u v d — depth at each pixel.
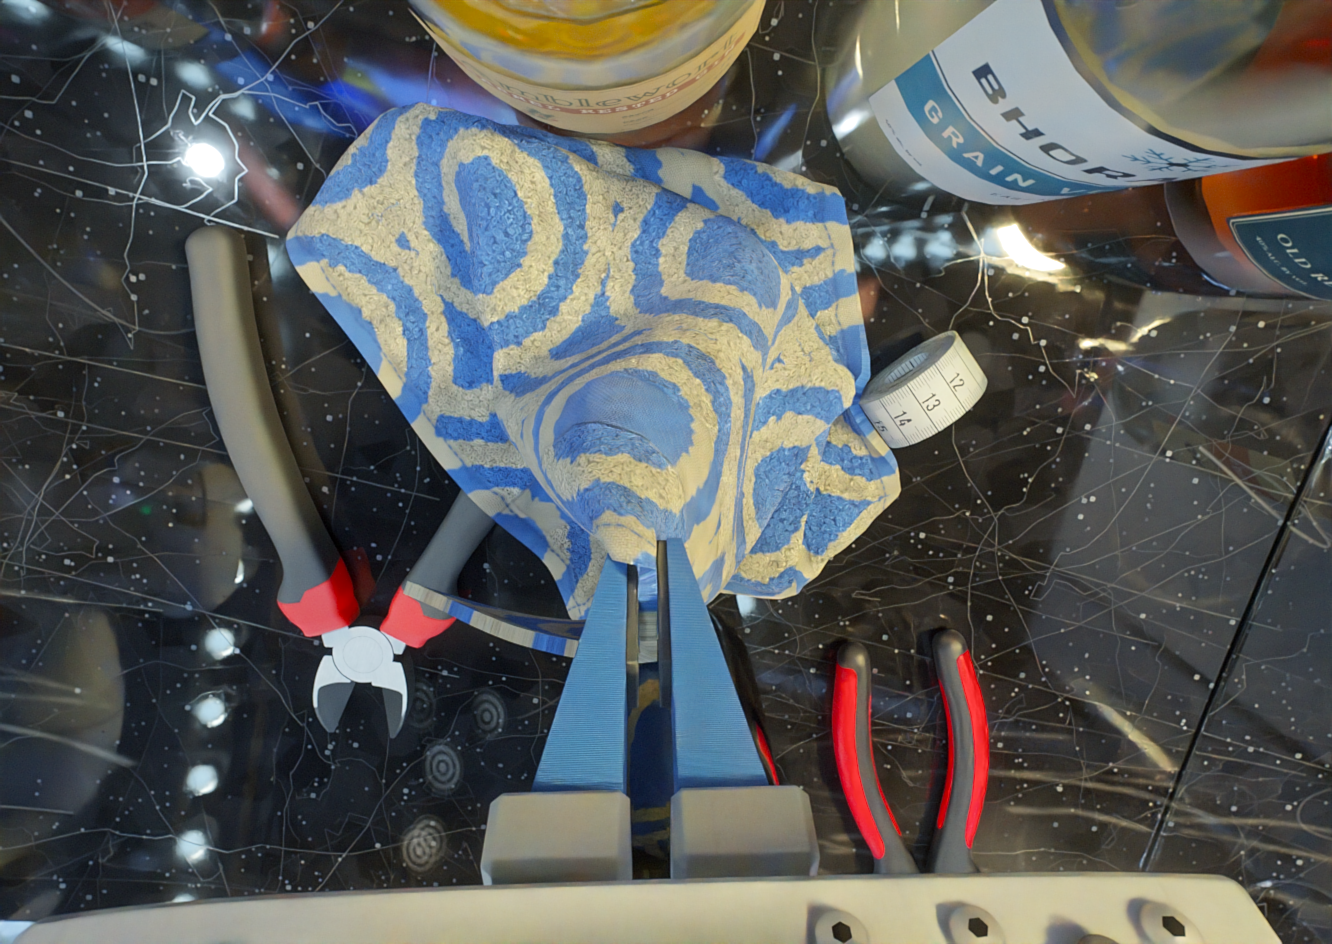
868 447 0.294
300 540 0.295
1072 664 0.329
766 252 0.265
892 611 0.323
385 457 0.307
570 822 0.117
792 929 0.099
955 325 0.299
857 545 0.317
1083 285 0.296
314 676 0.326
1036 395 0.305
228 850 0.342
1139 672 0.330
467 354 0.281
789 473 0.282
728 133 0.283
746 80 0.279
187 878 0.345
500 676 0.327
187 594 0.318
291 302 0.294
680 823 0.117
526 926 0.099
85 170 0.283
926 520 0.315
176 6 0.273
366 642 0.307
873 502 0.301
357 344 0.286
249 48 0.276
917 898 0.102
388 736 0.332
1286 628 0.327
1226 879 0.105
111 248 0.289
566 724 0.133
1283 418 0.308
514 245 0.252
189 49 0.276
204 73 0.277
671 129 0.283
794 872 0.114
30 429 0.303
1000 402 0.305
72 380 0.299
